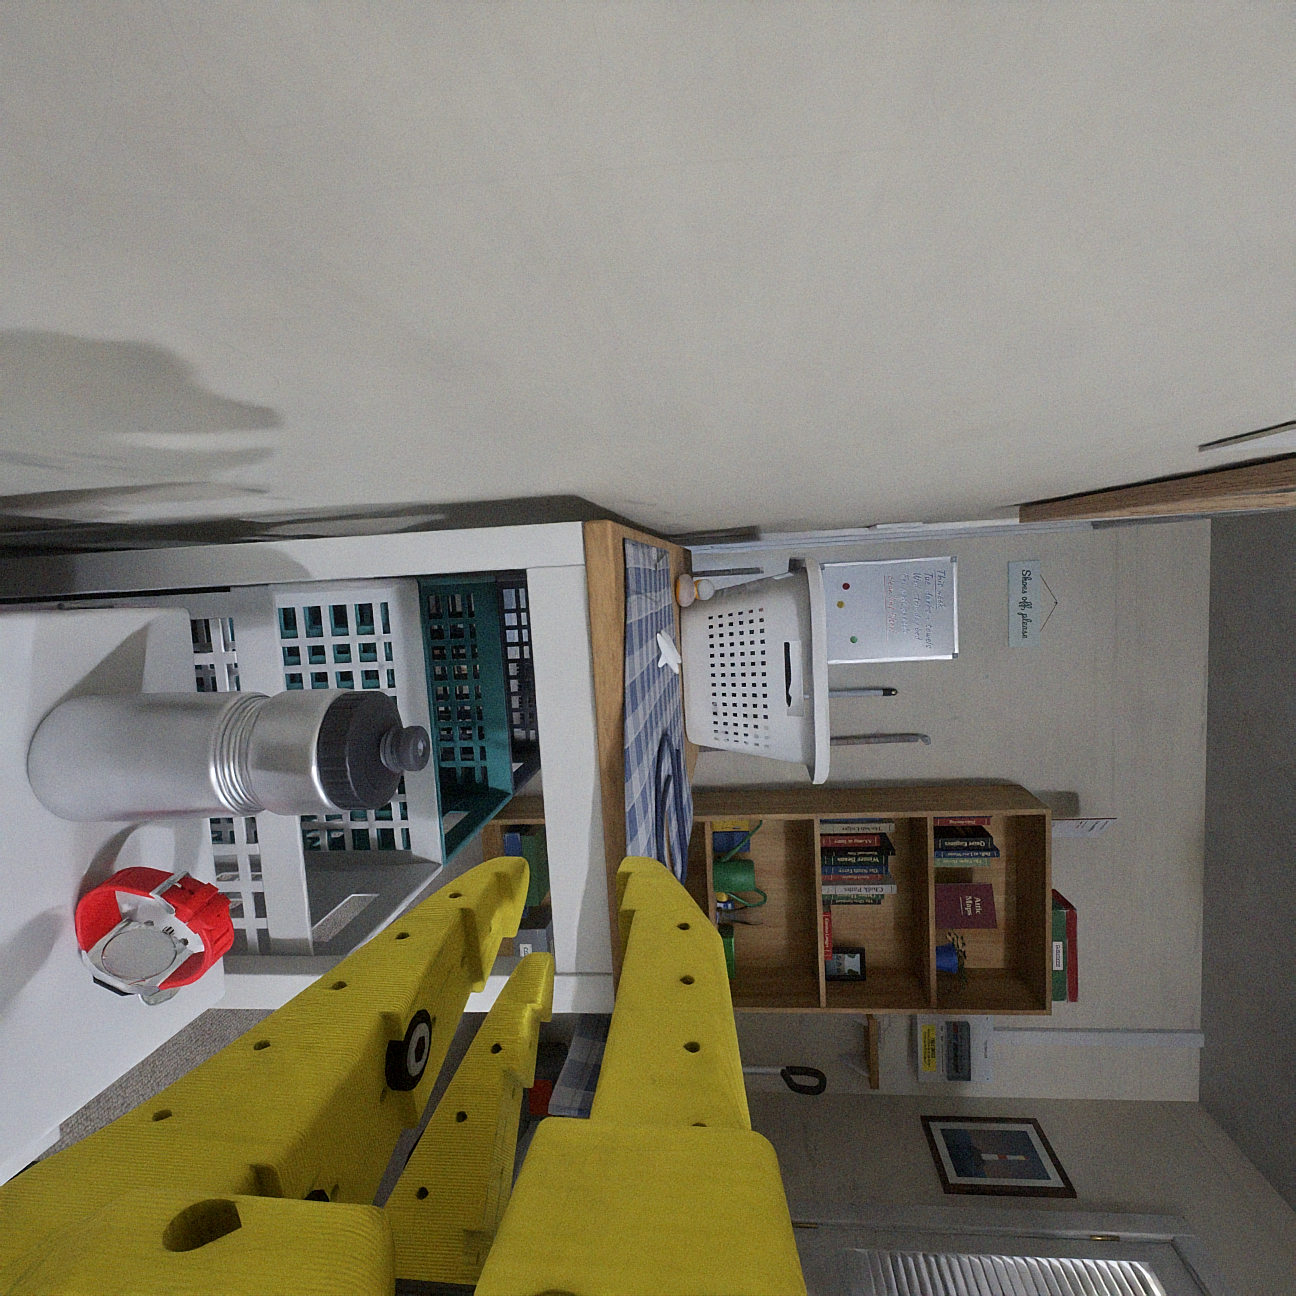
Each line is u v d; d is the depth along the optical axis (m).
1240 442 0.475
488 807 1.145
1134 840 2.439
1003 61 0.099
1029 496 0.905
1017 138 0.118
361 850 0.941
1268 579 2.071
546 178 0.122
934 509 1.050
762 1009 2.360
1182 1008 2.479
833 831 2.340
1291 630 1.993
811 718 1.043
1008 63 0.100
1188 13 0.092
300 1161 0.065
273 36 0.087
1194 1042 2.462
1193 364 0.276
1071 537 2.362
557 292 0.170
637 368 0.237
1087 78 0.104
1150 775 2.412
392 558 0.564
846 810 2.286
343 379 0.231
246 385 0.232
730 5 0.087
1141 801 2.423
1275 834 2.086
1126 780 2.422
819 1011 2.340
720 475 0.524
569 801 0.573
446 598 1.196
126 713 0.403
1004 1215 2.102
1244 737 2.199
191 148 0.108
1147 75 0.104
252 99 0.098
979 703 2.448
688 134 0.112
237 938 0.759
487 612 1.188
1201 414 0.387
